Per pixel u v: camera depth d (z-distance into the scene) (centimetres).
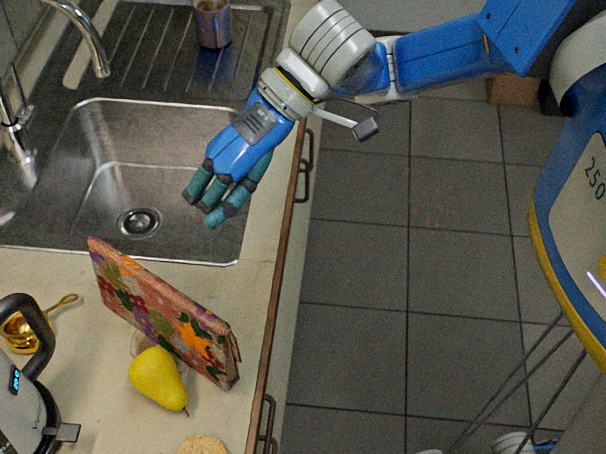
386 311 221.4
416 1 292.0
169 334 103.8
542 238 85.1
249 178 78.0
